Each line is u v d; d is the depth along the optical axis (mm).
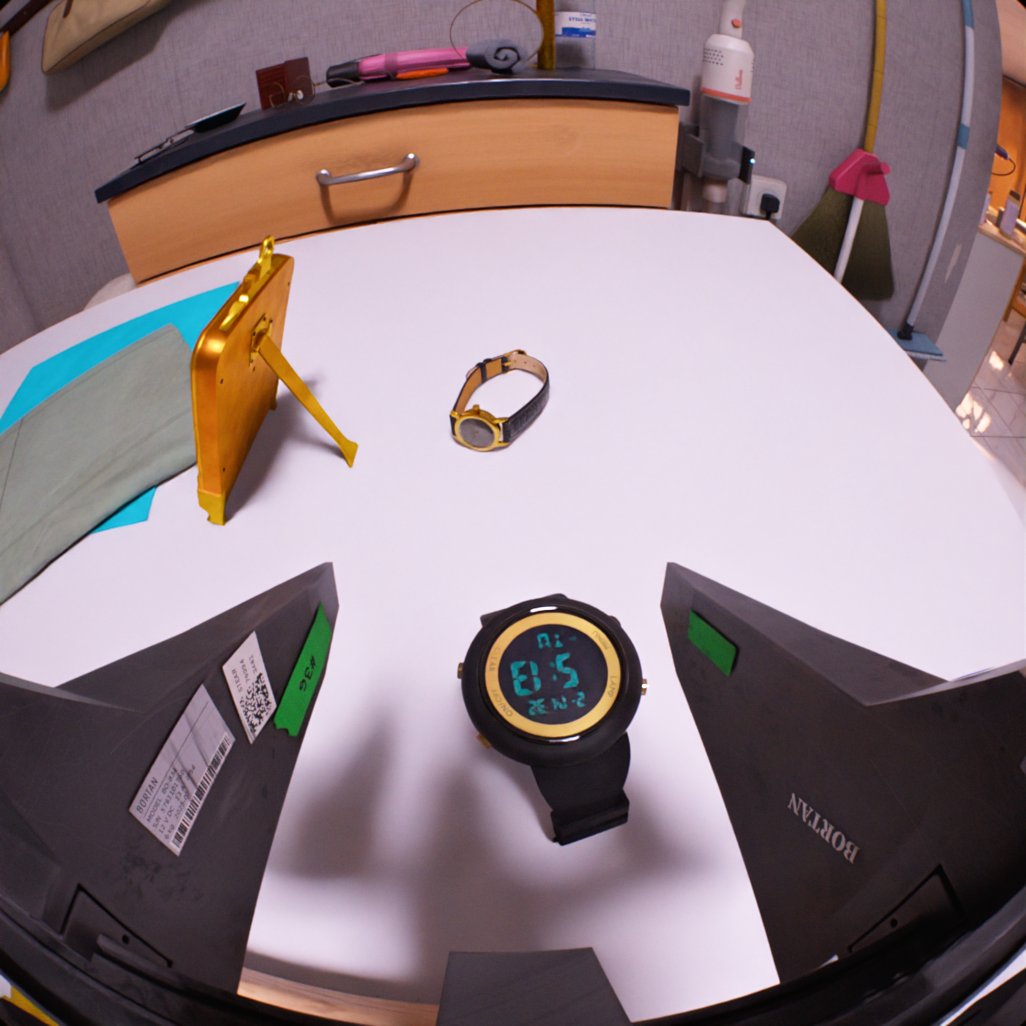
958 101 514
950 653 185
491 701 132
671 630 95
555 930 136
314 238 482
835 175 739
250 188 506
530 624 146
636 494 251
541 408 281
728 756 72
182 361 342
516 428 265
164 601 218
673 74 653
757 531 235
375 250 442
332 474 265
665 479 257
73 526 233
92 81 428
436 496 254
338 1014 86
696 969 121
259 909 135
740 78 546
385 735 183
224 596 220
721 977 117
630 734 181
